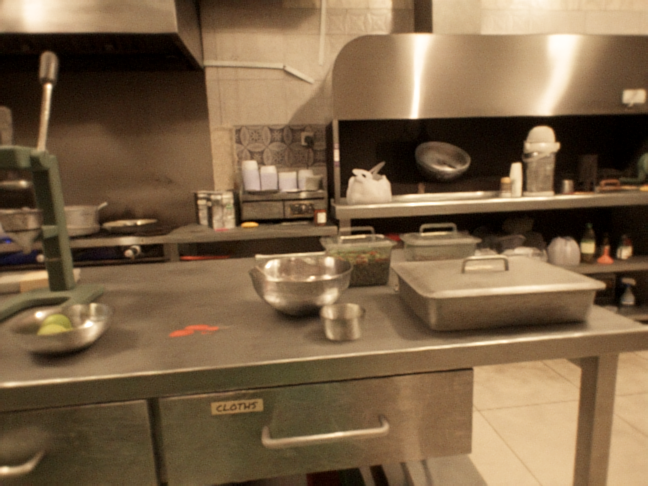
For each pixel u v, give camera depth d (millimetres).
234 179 2889
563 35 2573
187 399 598
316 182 2661
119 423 592
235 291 977
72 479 597
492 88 2575
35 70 2656
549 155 2557
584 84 2642
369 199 2448
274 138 2872
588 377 728
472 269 819
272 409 616
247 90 2798
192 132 2835
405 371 630
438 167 2884
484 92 2573
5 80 2647
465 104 2572
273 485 1242
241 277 1110
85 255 2890
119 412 589
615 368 710
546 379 2222
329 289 748
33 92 2678
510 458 1631
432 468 1288
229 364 598
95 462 597
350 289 958
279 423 621
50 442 584
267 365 602
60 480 595
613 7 3037
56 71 893
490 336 663
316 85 2884
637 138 2998
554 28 3016
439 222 3124
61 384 570
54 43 2548
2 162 779
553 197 2566
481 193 2767
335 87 2462
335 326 658
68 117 2727
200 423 606
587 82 2642
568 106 2654
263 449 626
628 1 3043
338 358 613
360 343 654
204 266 1265
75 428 585
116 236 2492
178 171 2867
